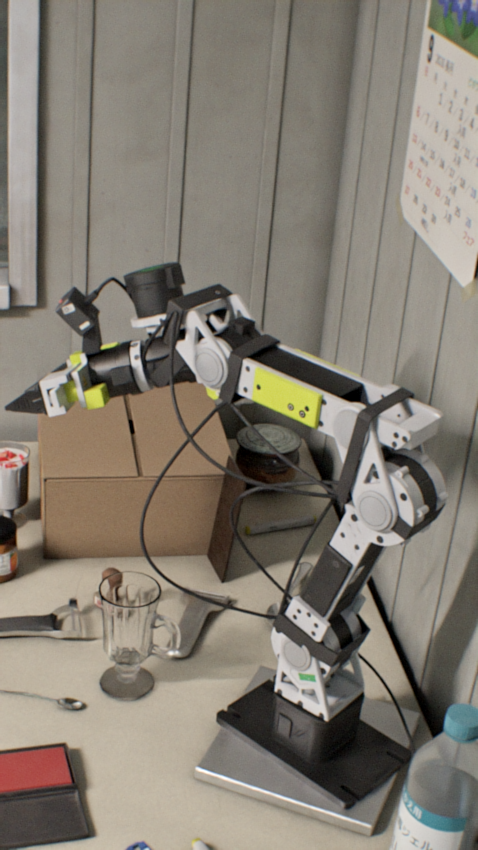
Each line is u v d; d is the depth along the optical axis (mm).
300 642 1336
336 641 1336
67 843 1304
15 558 1706
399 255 1639
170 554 1794
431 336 1522
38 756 1397
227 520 1721
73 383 1312
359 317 1843
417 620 1606
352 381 1230
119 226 1920
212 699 1527
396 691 1562
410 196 1567
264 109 1848
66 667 1561
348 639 1351
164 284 1307
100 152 1849
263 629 1658
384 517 1190
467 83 1346
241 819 1353
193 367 1284
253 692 1501
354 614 1367
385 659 1618
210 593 1707
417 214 1542
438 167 1456
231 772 1392
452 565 1470
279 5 1758
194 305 1270
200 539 1787
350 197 1856
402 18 1567
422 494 1187
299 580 1747
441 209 1453
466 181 1366
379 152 1711
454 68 1384
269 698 1493
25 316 1980
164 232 1936
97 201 1892
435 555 1530
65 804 1349
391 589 1705
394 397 1194
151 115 1829
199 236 1948
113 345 1408
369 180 1765
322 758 1395
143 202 1904
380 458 1171
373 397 1227
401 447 1237
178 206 1911
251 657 1604
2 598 1679
